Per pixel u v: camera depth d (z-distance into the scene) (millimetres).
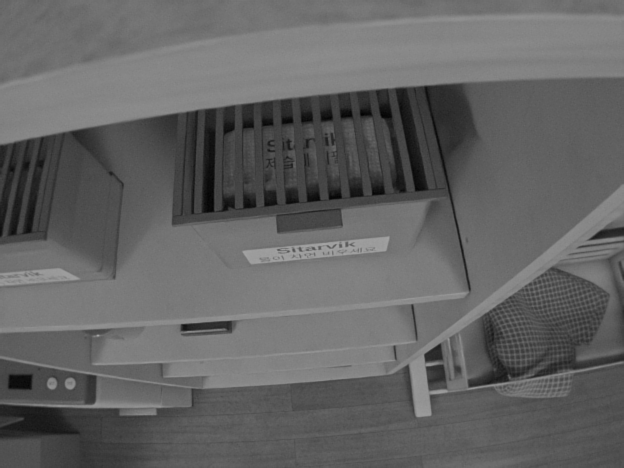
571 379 1052
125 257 353
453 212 354
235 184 252
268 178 269
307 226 239
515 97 212
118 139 397
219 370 841
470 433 1106
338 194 272
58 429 1178
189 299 336
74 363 555
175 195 252
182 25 72
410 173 246
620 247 1101
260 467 1115
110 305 339
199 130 268
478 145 277
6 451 829
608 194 144
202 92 82
